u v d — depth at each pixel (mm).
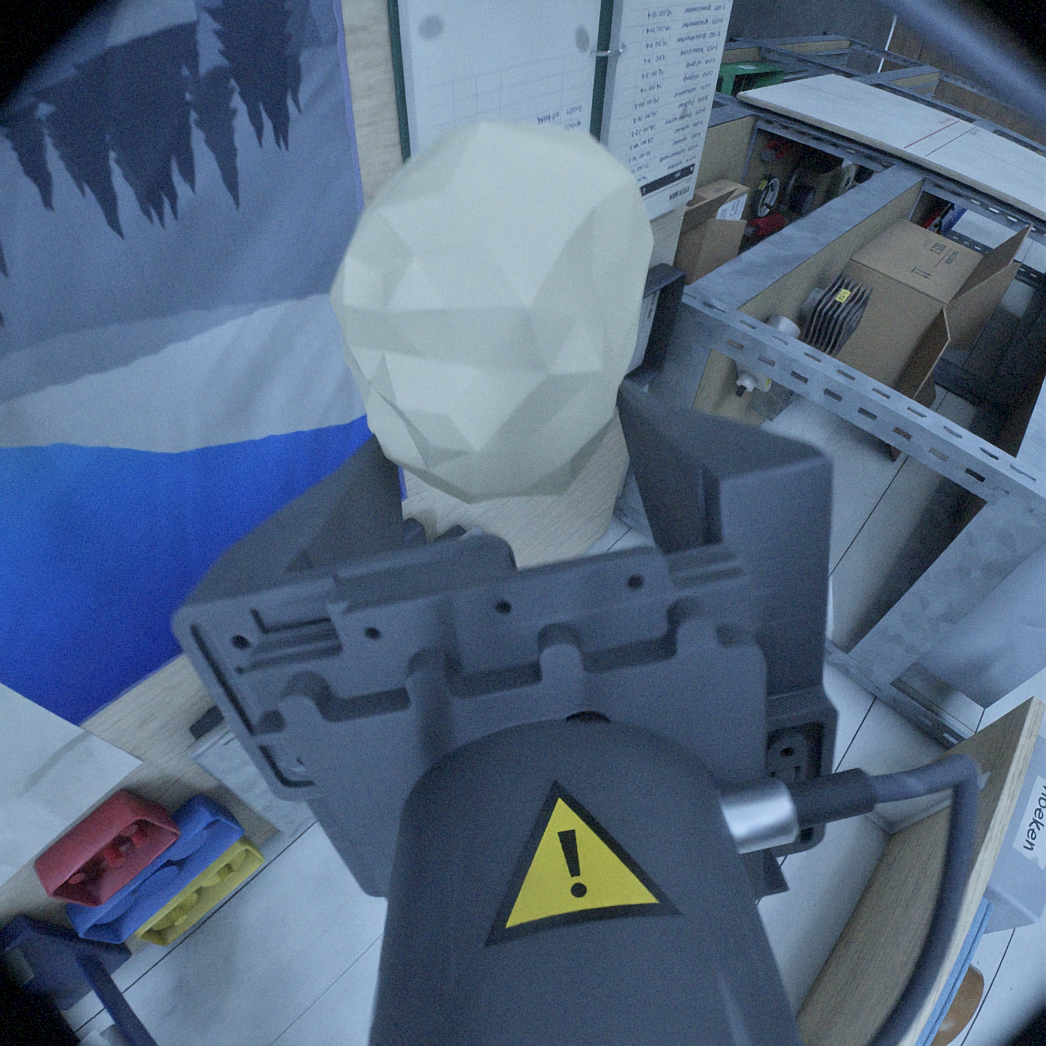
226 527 363
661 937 63
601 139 414
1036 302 1639
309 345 335
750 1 1863
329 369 356
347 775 95
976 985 487
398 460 163
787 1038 59
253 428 338
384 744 92
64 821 380
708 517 111
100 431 267
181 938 576
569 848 71
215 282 272
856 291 864
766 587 111
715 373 753
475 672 93
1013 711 602
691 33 405
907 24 61
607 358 145
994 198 1063
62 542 281
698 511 113
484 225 116
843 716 792
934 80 2161
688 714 92
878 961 504
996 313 1575
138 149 213
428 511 528
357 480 142
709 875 74
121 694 366
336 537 125
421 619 88
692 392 740
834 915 635
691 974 60
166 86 206
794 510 103
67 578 293
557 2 307
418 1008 61
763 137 1341
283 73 237
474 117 316
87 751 367
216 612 99
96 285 231
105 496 287
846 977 536
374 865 106
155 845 447
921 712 765
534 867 70
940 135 1236
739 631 91
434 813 85
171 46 198
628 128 419
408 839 87
